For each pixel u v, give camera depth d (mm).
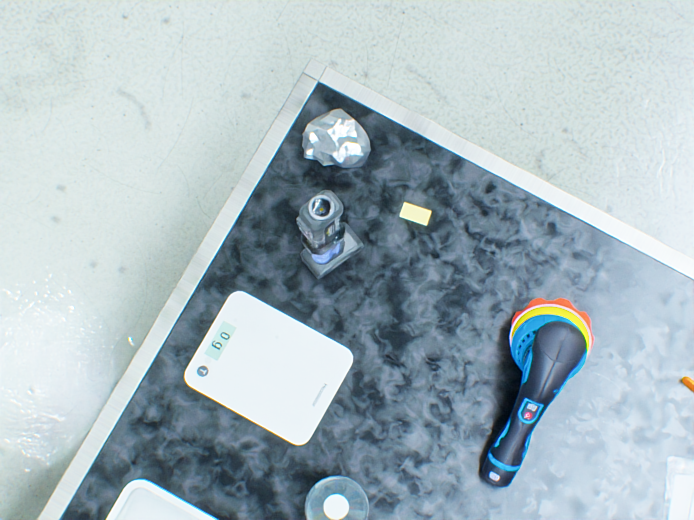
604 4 3190
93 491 2166
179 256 3073
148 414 2189
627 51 3169
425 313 2222
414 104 3142
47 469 2983
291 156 2270
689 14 3187
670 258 2242
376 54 3164
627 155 3123
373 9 3185
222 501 2164
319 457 2178
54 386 3017
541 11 3186
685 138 3131
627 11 3188
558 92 3150
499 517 2162
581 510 2165
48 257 3071
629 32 3178
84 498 2164
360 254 2240
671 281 2235
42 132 3125
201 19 3177
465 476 2174
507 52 3167
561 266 2238
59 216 3088
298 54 3163
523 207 2256
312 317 2220
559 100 3146
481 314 2223
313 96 2289
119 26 3173
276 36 3171
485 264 2238
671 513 2162
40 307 3049
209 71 3154
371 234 2246
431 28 3177
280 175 2264
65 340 3036
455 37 3173
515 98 3147
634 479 2175
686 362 2210
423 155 2272
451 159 2271
